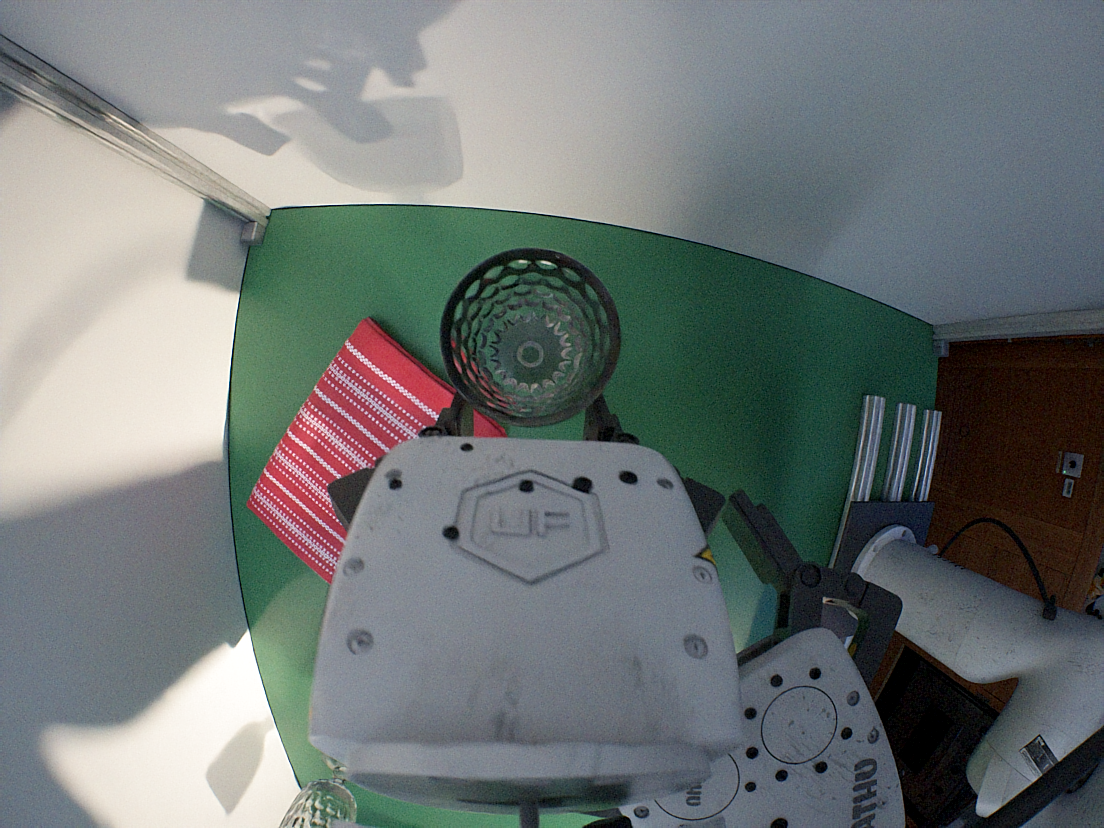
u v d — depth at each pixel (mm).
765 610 355
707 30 98
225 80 113
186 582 238
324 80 135
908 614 247
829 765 72
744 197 224
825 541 353
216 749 217
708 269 323
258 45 97
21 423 89
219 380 289
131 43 59
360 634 63
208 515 279
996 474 790
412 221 306
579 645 64
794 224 240
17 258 70
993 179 98
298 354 309
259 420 310
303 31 98
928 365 347
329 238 302
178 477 239
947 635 194
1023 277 157
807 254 284
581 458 120
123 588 164
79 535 130
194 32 74
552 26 109
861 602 111
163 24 60
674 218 281
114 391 166
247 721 283
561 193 269
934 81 71
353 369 296
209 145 168
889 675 1010
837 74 96
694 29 99
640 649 64
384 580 74
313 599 326
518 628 66
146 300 185
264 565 321
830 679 90
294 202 285
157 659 182
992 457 818
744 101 134
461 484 104
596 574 80
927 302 288
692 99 142
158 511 213
